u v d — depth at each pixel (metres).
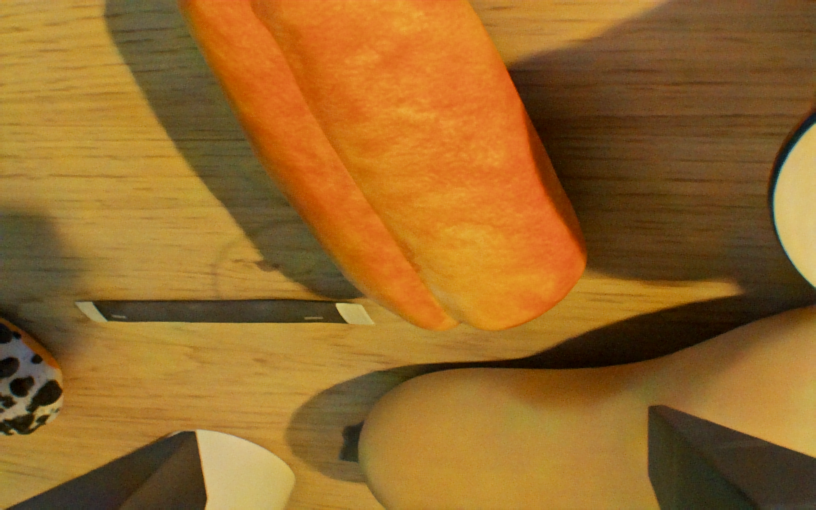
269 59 0.309
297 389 0.519
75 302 0.503
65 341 0.536
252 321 0.476
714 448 0.138
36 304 0.519
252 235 0.447
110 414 0.577
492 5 0.342
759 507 0.120
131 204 0.451
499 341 0.459
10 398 0.527
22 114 0.427
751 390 0.351
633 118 0.361
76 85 0.409
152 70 0.395
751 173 0.366
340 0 0.293
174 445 0.152
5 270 0.505
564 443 0.401
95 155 0.434
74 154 0.437
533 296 0.363
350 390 0.509
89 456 0.616
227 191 0.432
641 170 0.376
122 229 0.463
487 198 0.335
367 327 0.473
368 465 0.455
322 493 0.584
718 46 0.333
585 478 0.392
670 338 0.433
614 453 0.384
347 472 0.562
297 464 0.568
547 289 0.364
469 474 0.424
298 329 0.485
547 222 0.348
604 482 0.386
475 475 0.422
